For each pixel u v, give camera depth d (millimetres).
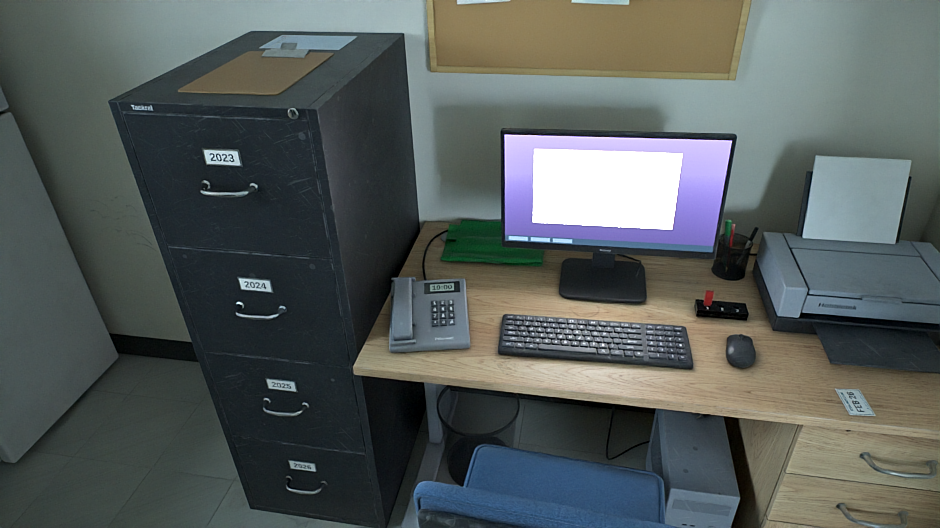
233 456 1837
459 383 1396
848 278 1442
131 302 2459
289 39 1658
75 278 2287
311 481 1835
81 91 1978
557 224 1586
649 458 1986
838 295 1404
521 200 1572
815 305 1429
